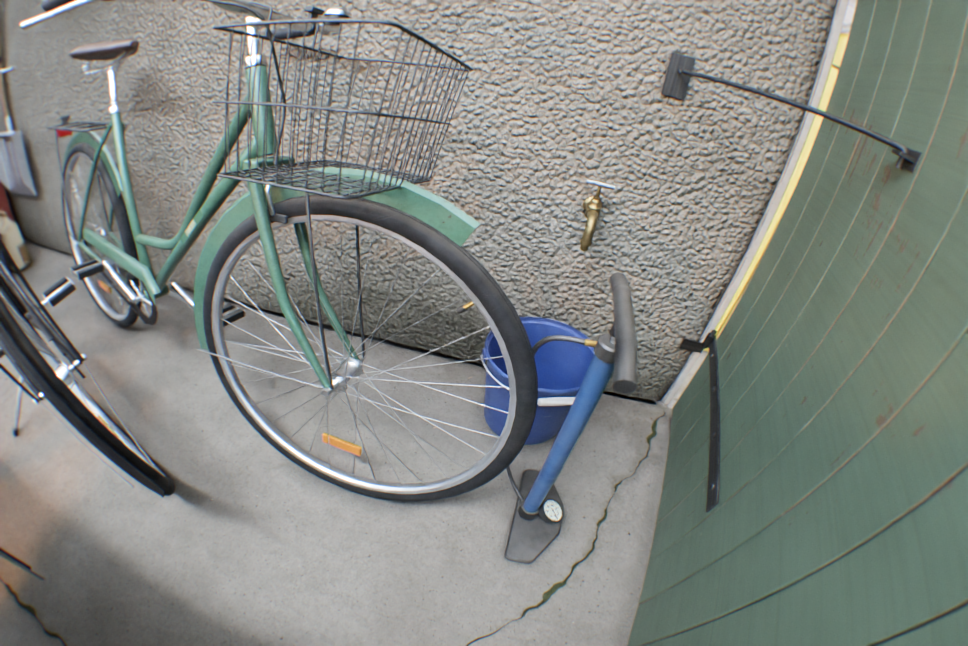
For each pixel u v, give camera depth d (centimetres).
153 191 116.7
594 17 68.6
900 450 27.4
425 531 84.5
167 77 89.5
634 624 67.3
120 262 87.4
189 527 72.6
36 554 51.9
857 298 44.0
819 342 51.4
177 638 51.8
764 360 69.5
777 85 66.8
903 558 20.6
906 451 26.5
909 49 32.7
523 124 86.1
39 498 62.9
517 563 80.8
